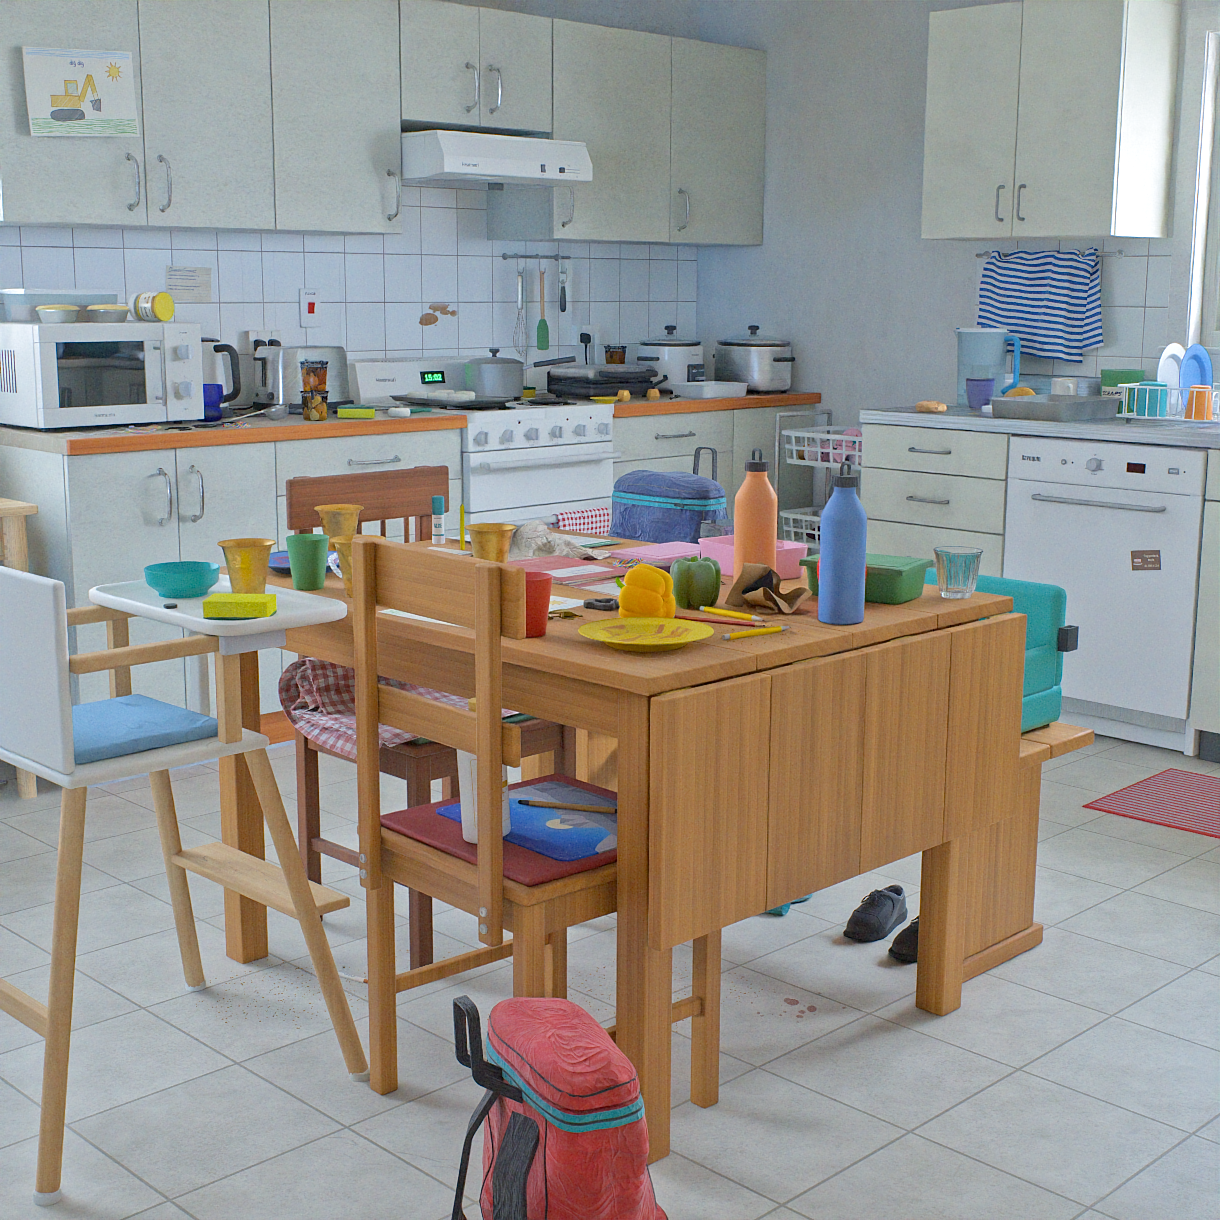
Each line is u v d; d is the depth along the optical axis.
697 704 2.334
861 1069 2.817
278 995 3.099
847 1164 2.512
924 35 5.619
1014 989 3.142
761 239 6.199
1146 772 4.559
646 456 5.553
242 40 4.609
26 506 4.132
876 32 5.750
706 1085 2.670
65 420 4.294
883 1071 2.811
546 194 5.487
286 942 3.350
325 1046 2.893
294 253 5.195
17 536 4.151
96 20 4.311
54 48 4.221
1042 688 3.187
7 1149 2.543
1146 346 5.192
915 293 5.772
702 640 2.547
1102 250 5.255
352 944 3.341
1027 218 5.066
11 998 2.520
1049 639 3.212
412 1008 3.046
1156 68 4.931
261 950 3.261
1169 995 3.119
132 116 4.390
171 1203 2.396
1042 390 5.452
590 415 5.321
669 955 2.470
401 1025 2.976
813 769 2.540
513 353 5.867
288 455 4.581
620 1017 2.487
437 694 3.360
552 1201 1.920
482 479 5.040
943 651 2.741
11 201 4.221
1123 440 4.629
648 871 2.413
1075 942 3.370
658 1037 2.478
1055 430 4.773
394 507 3.477
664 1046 2.490
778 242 6.163
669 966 2.474
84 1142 2.565
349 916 3.489
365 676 2.538
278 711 4.746
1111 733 4.872
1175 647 4.611
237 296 5.076
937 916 2.998
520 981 2.395
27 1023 2.491
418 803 3.125
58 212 4.310
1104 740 4.880
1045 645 3.206
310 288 5.245
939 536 5.111
